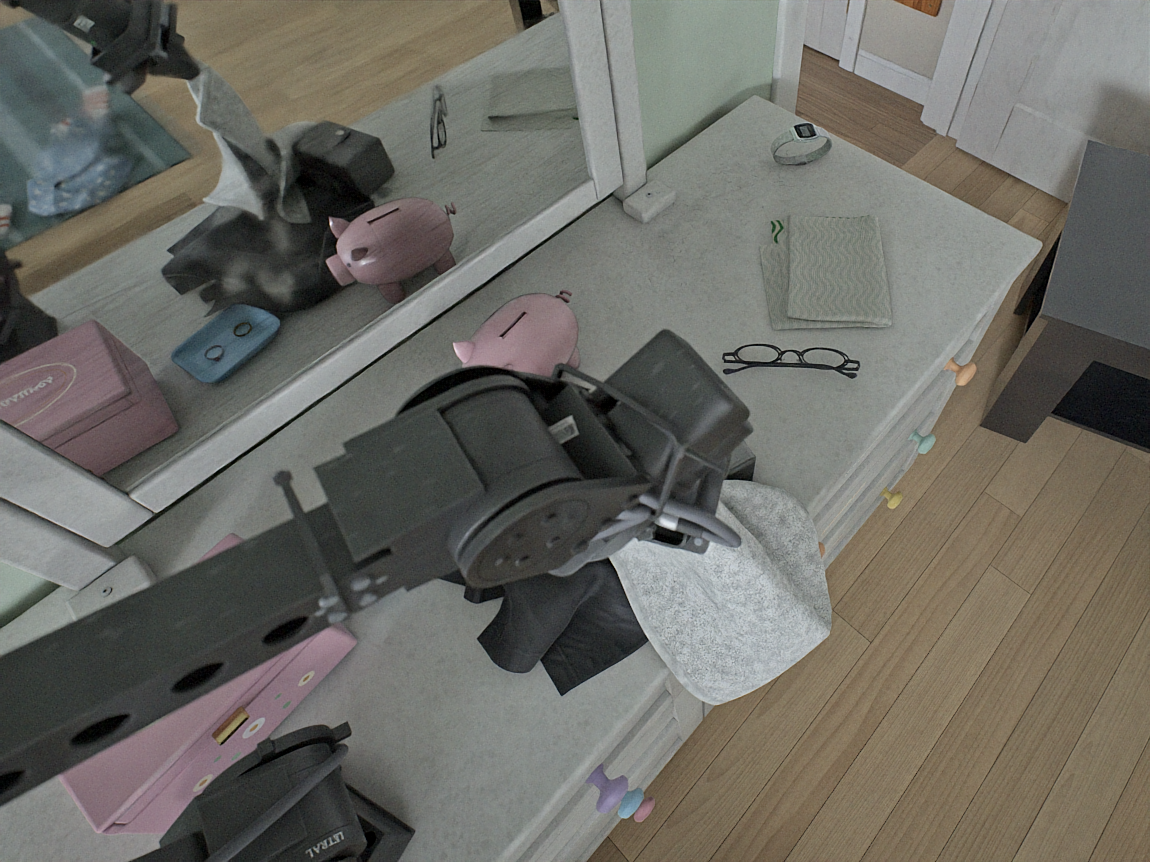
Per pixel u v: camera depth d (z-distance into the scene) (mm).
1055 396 1428
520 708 622
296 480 755
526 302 764
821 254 913
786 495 691
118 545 748
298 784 441
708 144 1059
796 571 675
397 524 269
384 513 271
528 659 630
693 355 359
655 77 965
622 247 941
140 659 239
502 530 275
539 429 312
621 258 929
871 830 1185
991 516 1496
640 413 339
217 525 728
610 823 1084
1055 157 1959
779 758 1249
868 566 1442
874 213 966
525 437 302
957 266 907
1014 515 1496
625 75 832
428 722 617
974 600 1397
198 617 250
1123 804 1197
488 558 284
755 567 582
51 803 590
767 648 622
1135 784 1213
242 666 263
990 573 1427
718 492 455
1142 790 1208
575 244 946
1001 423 1573
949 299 876
